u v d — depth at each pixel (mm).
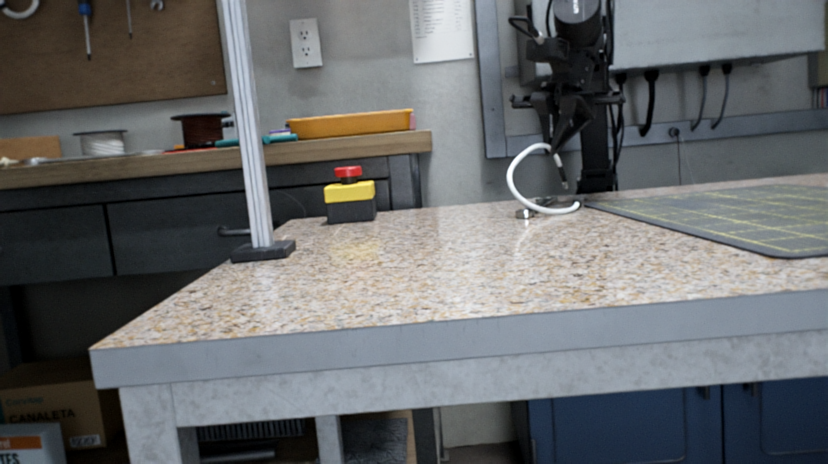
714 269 492
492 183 1729
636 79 1680
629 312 421
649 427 1394
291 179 1147
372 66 1693
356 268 622
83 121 1734
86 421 1518
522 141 1659
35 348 1830
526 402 1415
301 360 428
